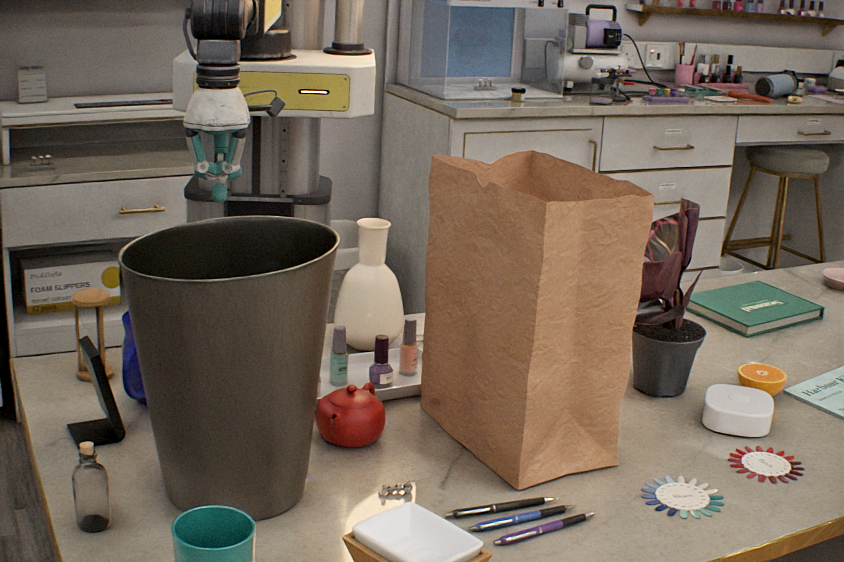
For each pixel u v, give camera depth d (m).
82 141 3.200
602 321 1.252
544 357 1.219
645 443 1.392
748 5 4.144
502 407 1.268
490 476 1.289
